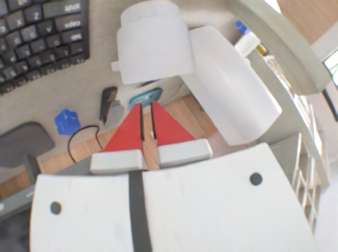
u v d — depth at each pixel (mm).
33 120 156
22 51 66
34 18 56
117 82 265
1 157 106
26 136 150
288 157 480
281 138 713
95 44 153
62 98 183
